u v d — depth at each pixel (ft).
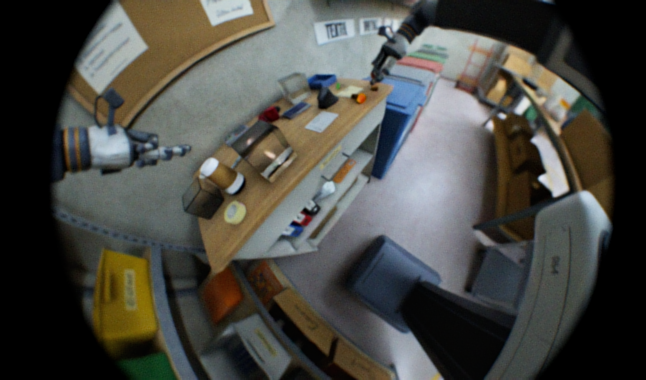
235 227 0.816
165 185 1.070
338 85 1.571
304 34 1.461
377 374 1.234
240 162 1.192
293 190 1.058
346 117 1.212
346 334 2.186
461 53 5.157
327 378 0.881
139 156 0.277
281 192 0.896
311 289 2.896
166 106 0.769
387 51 0.891
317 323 2.082
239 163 1.187
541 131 3.104
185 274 1.666
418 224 3.216
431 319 1.031
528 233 1.361
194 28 0.540
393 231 3.280
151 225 0.990
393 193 3.830
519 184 1.830
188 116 1.020
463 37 4.258
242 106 1.498
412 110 1.774
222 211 0.916
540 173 1.634
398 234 3.211
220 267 0.700
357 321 2.322
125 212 0.641
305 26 1.377
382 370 1.367
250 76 1.346
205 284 1.742
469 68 5.496
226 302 1.374
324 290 2.840
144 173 0.797
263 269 3.017
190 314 1.174
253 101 1.580
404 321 1.516
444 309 0.985
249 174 1.066
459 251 2.567
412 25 0.637
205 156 1.411
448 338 0.640
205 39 0.692
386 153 2.902
